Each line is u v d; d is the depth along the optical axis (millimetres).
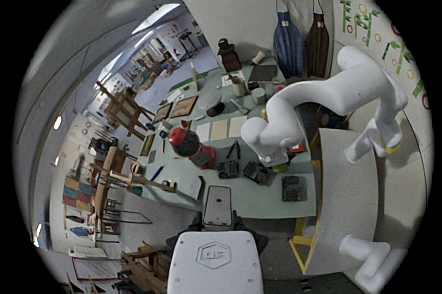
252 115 706
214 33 810
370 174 327
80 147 2161
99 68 1910
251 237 124
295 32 616
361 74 85
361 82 91
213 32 799
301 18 479
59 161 1299
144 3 715
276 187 487
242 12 582
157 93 4128
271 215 442
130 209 2001
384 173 298
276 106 255
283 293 442
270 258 893
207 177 643
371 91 82
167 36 3463
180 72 4198
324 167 499
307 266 307
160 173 866
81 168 2145
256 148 301
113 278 451
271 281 682
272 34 737
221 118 792
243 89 759
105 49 1266
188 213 1498
